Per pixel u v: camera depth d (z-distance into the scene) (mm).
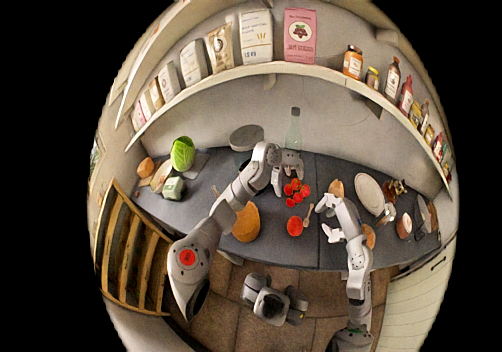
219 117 552
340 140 528
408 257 279
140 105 279
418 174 377
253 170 265
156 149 739
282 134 584
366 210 432
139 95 270
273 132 586
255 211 383
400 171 473
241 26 165
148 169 596
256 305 379
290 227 378
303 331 822
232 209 311
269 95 447
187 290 105
